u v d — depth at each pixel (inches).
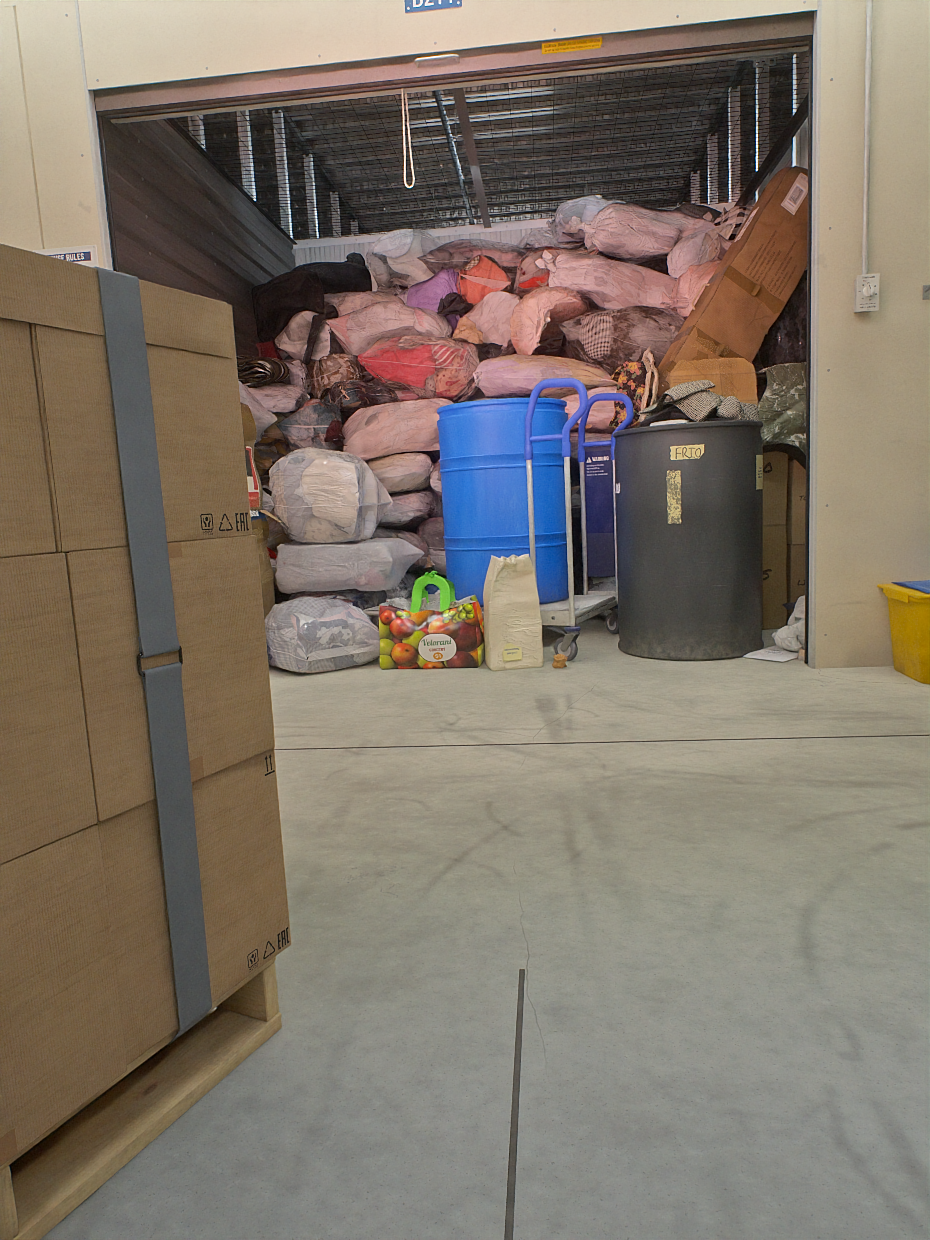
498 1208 30.88
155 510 33.41
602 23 106.67
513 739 90.17
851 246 107.72
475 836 64.90
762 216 142.00
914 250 107.07
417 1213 30.85
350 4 109.24
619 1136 34.01
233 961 38.32
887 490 111.78
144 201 140.10
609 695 107.28
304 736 95.71
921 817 64.00
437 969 46.80
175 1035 36.09
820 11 104.04
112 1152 33.53
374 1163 33.29
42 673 29.32
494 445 136.21
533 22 107.44
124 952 33.01
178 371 34.56
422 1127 35.07
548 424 138.06
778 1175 31.69
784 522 146.86
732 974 44.83
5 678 28.12
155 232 143.76
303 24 110.17
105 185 118.62
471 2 107.79
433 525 169.85
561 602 143.90
